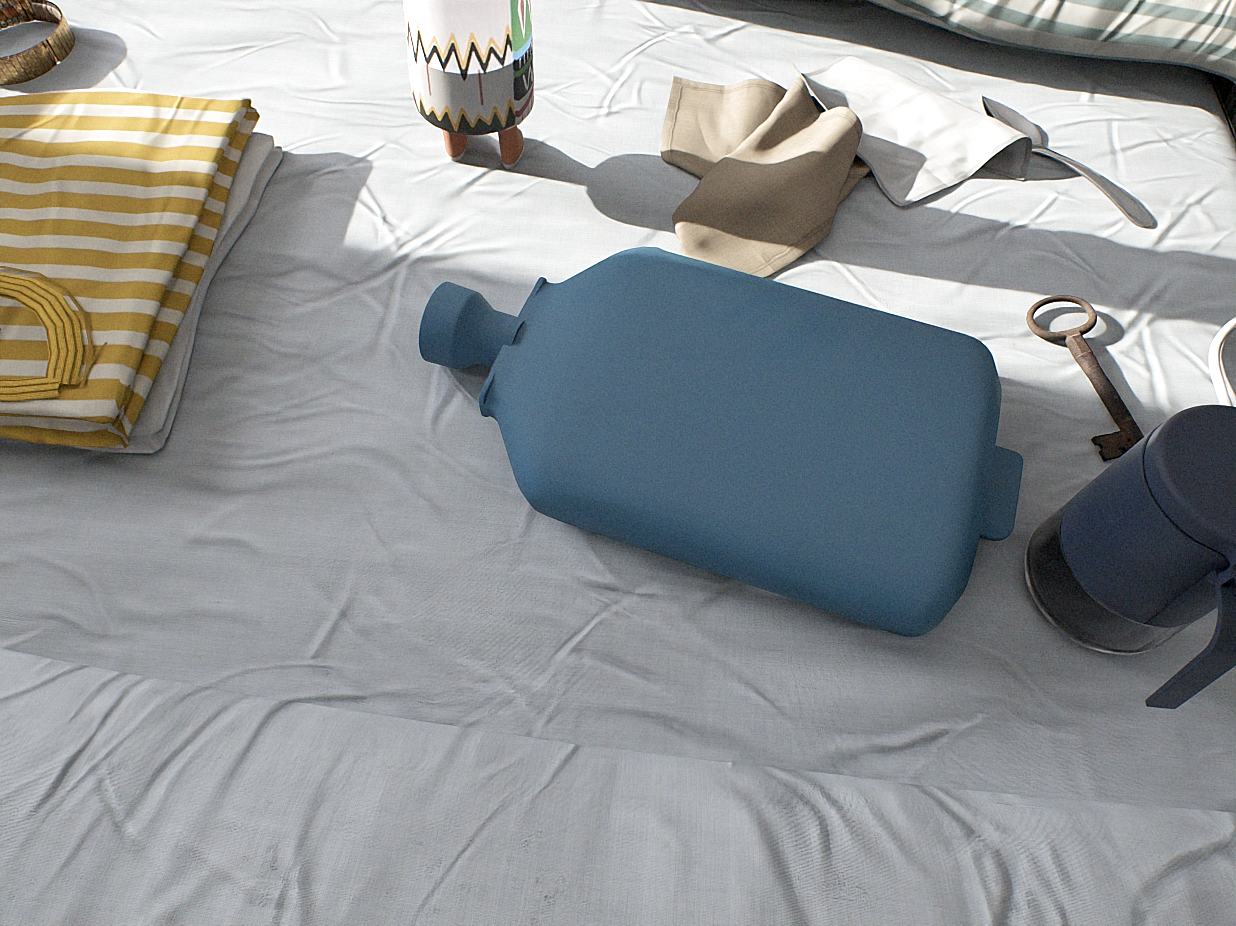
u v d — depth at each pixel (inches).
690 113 27.14
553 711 18.00
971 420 19.29
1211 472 15.15
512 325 20.74
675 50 28.73
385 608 18.97
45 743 14.02
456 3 20.34
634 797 13.48
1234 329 23.28
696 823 13.07
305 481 20.44
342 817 12.90
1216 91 29.62
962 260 24.50
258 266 23.60
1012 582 19.68
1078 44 27.13
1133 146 27.00
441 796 13.13
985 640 18.98
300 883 12.17
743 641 18.83
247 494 20.22
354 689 18.09
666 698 18.19
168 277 21.44
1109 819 13.90
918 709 18.20
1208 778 17.66
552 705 18.06
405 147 26.09
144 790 13.27
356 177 25.39
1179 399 22.31
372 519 20.01
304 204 24.78
